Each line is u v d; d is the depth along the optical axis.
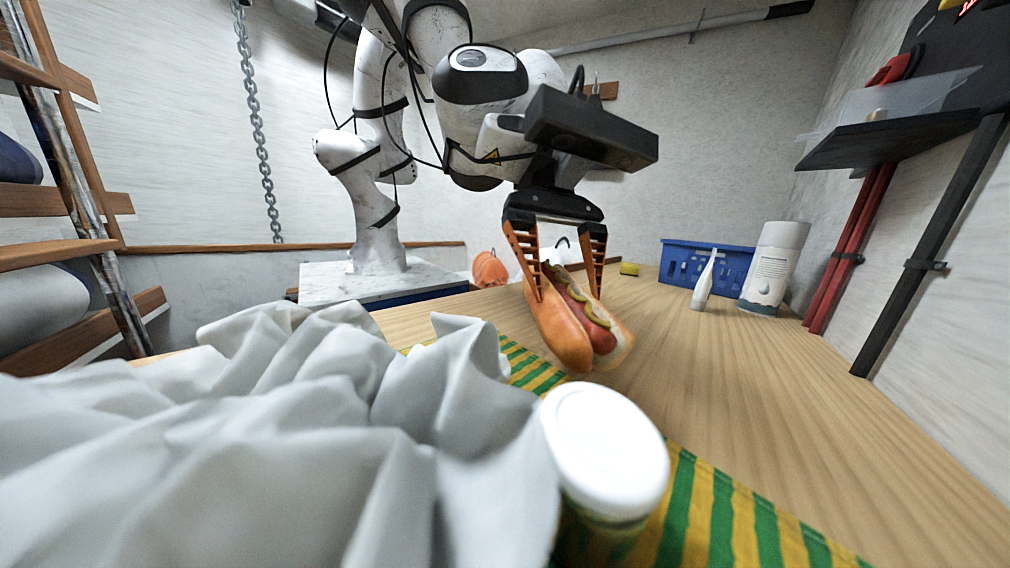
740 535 0.098
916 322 0.201
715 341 0.298
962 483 0.127
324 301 0.405
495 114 0.194
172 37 0.691
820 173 0.548
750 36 0.732
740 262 0.506
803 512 0.109
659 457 0.077
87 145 0.438
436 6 0.274
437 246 1.224
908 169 0.264
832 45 0.666
